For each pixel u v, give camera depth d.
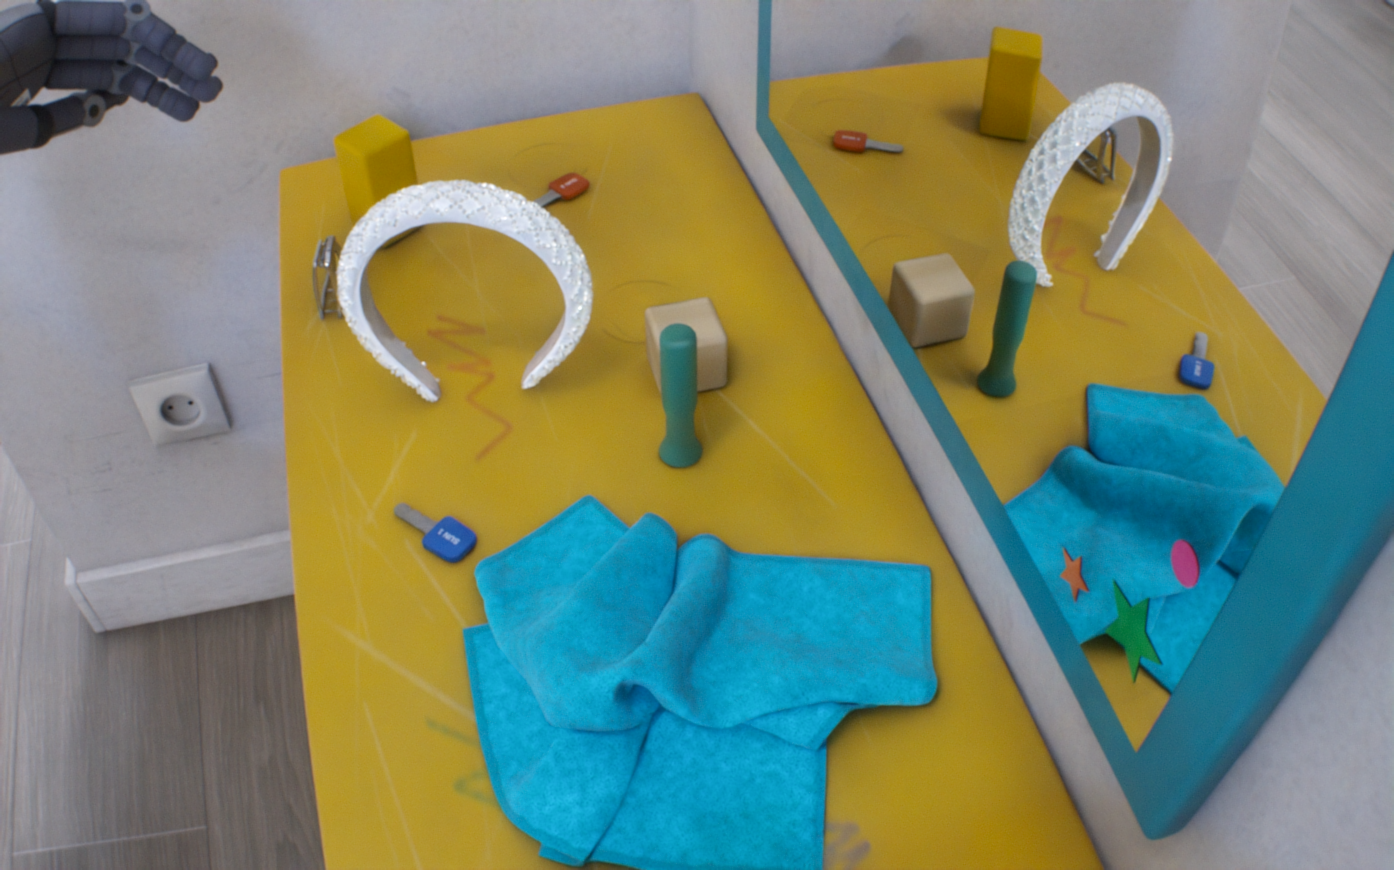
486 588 0.587
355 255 0.612
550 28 0.896
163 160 0.873
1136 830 0.457
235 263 0.964
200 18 0.799
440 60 0.889
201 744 1.130
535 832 0.497
